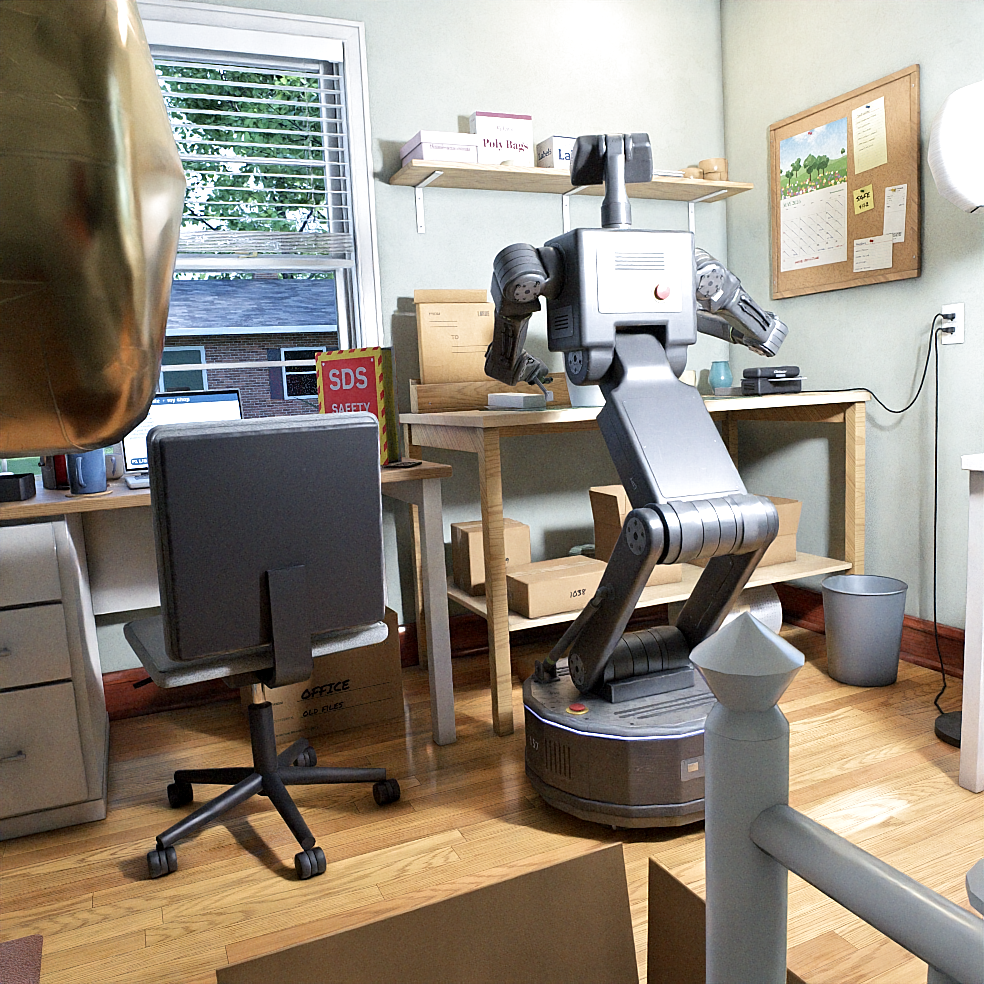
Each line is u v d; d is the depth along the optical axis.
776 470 3.116
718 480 1.586
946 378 2.421
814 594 2.982
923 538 2.551
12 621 1.734
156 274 0.072
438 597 2.135
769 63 2.924
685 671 1.822
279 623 1.517
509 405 2.546
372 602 1.633
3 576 1.719
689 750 1.633
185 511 1.410
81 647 1.814
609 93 2.964
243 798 1.754
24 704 1.758
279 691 2.225
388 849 1.692
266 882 1.591
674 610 2.848
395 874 1.601
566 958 0.813
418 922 0.755
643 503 1.563
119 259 0.064
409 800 1.895
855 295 2.695
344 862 1.651
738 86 3.081
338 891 1.552
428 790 1.939
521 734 2.228
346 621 1.610
